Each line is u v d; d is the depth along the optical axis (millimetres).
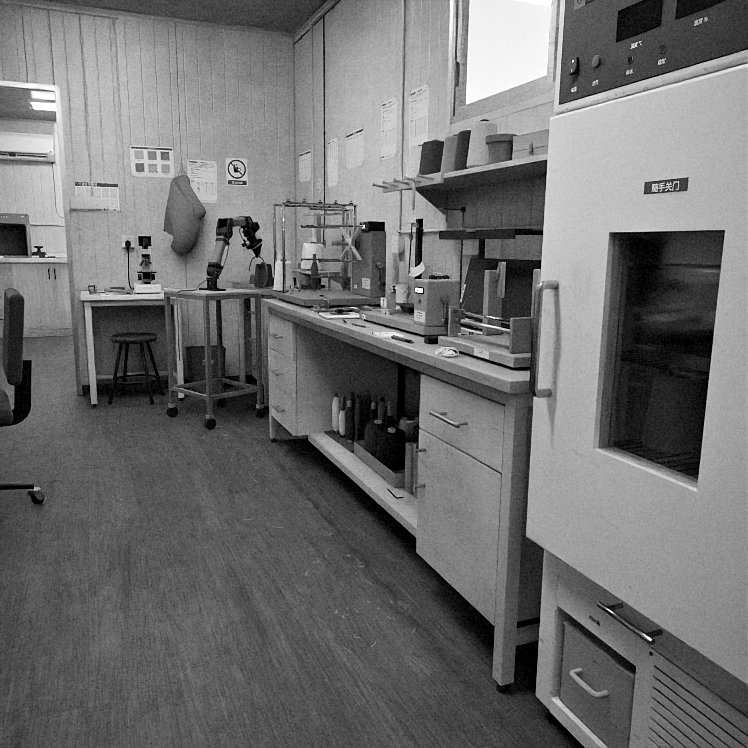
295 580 2244
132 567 2323
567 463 1350
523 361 1630
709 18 999
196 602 2101
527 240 2528
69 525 2662
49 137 8013
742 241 960
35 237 8309
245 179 5109
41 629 1949
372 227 3218
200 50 4836
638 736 1293
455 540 1852
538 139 2082
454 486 1838
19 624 1974
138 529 2630
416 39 3253
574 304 1301
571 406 1328
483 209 2796
